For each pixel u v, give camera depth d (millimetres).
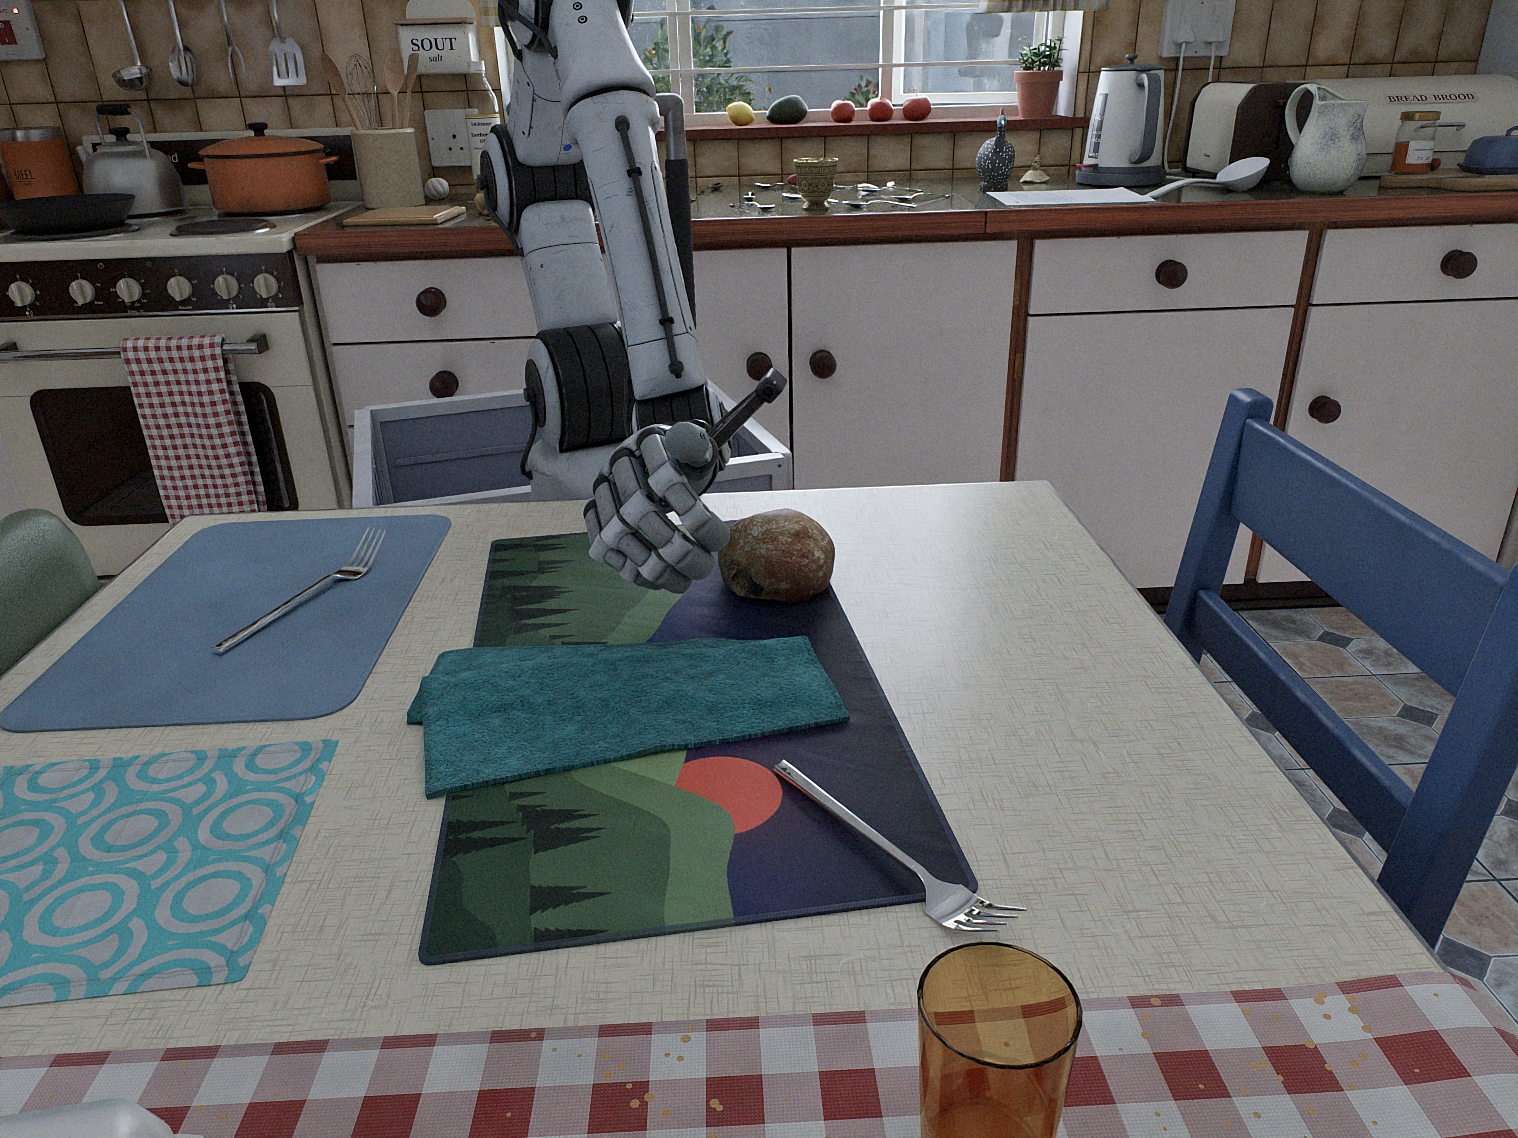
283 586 948
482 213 2084
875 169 2512
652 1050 492
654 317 919
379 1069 486
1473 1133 440
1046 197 2123
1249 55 2442
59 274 1933
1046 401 2177
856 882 588
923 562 963
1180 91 2468
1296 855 602
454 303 2043
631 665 771
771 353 2111
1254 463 869
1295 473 809
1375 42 2442
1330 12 2411
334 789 681
